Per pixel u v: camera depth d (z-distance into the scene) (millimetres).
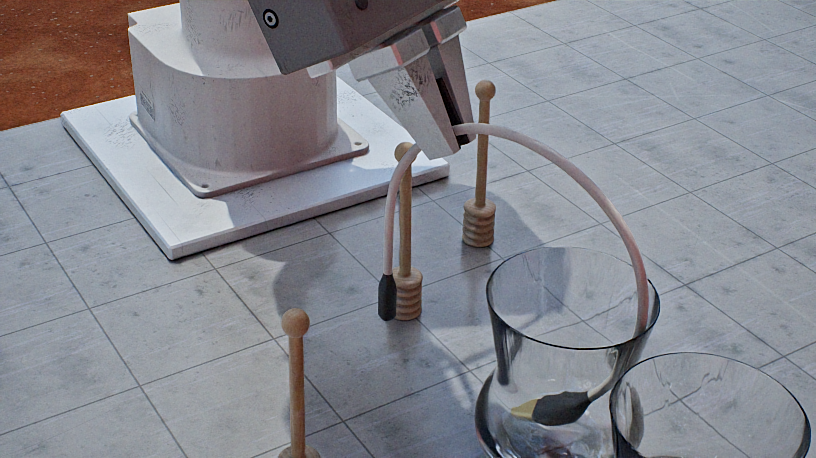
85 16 2980
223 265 717
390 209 570
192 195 763
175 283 700
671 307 691
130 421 599
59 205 770
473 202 734
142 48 781
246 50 752
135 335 658
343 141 818
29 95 2607
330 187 775
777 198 797
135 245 733
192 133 768
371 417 606
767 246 747
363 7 469
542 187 802
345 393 621
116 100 873
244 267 715
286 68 486
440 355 649
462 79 528
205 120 758
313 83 767
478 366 642
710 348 659
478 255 732
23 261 716
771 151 852
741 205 788
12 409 605
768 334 671
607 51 991
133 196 761
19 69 2716
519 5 3103
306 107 770
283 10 472
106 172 789
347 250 733
